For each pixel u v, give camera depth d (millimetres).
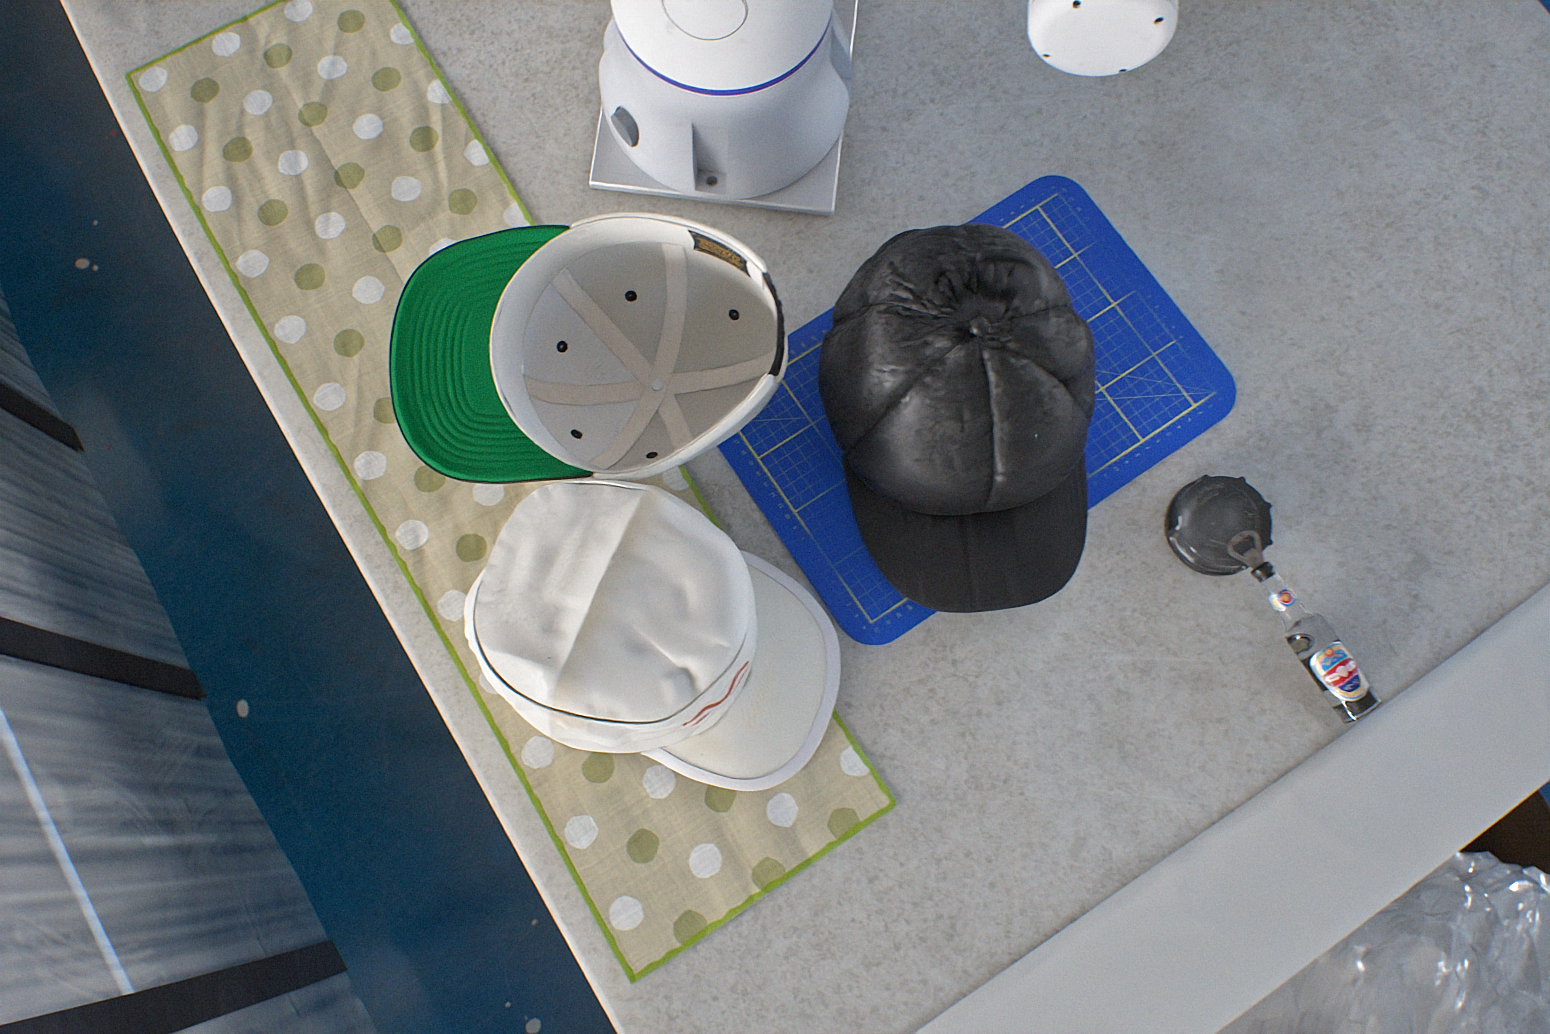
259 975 1203
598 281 860
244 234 920
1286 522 883
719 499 879
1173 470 891
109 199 1798
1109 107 966
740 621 732
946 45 975
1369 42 987
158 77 952
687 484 879
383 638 1647
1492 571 878
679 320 885
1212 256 936
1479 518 887
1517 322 927
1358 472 895
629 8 779
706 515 874
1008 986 798
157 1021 970
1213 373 908
